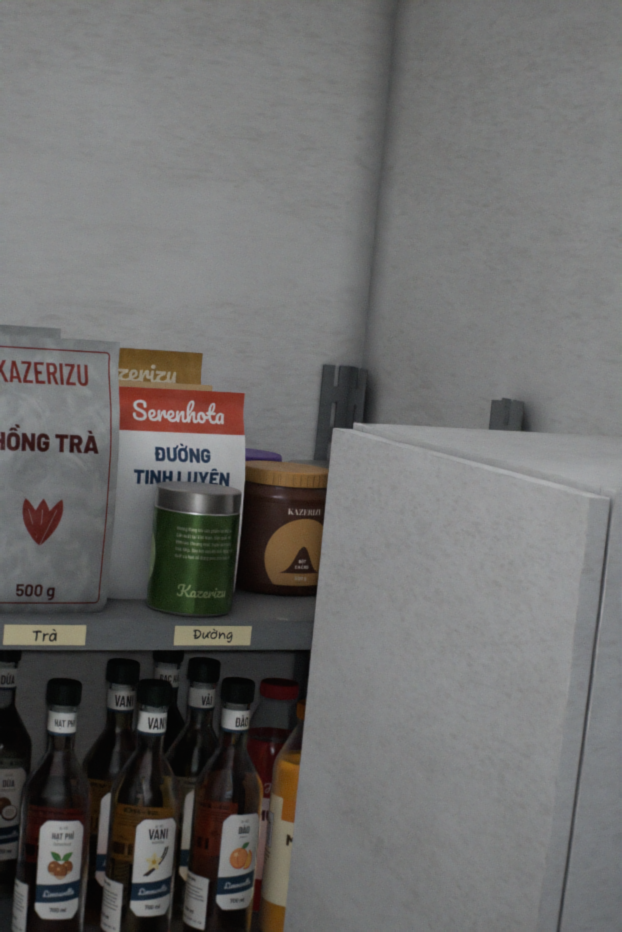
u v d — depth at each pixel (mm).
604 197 2038
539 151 2151
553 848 1345
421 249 2376
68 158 2297
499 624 1411
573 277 2085
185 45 2340
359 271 2481
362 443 1605
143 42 2317
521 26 2191
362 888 1575
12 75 2253
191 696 2190
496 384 2215
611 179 2028
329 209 2452
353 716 1601
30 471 1936
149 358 2269
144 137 2334
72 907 2022
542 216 2142
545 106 2143
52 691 2010
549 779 1345
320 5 2409
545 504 1365
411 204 2402
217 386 2418
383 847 1547
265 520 2182
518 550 1393
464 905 1435
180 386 2198
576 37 2092
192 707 2189
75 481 1958
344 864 1604
